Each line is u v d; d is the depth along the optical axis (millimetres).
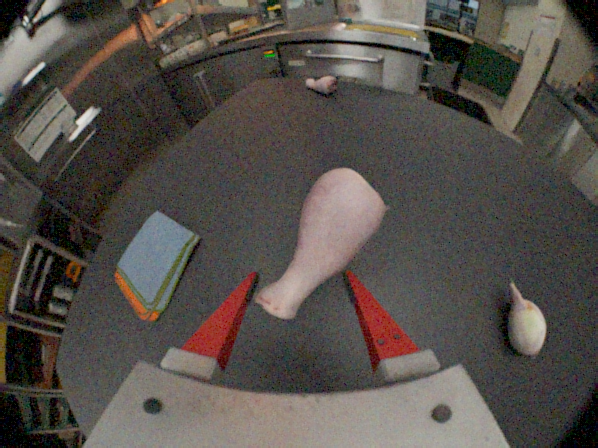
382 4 602
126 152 1047
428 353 56
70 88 435
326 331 195
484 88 1503
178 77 978
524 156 266
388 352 64
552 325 96
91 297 254
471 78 1536
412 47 388
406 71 481
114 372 172
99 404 128
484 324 152
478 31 2493
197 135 456
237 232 278
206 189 336
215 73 864
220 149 394
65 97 433
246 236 272
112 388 154
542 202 200
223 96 1020
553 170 225
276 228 271
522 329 102
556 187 201
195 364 57
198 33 2102
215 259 261
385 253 229
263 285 233
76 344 194
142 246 280
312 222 118
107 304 242
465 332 156
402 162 299
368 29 455
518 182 237
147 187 385
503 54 902
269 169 333
